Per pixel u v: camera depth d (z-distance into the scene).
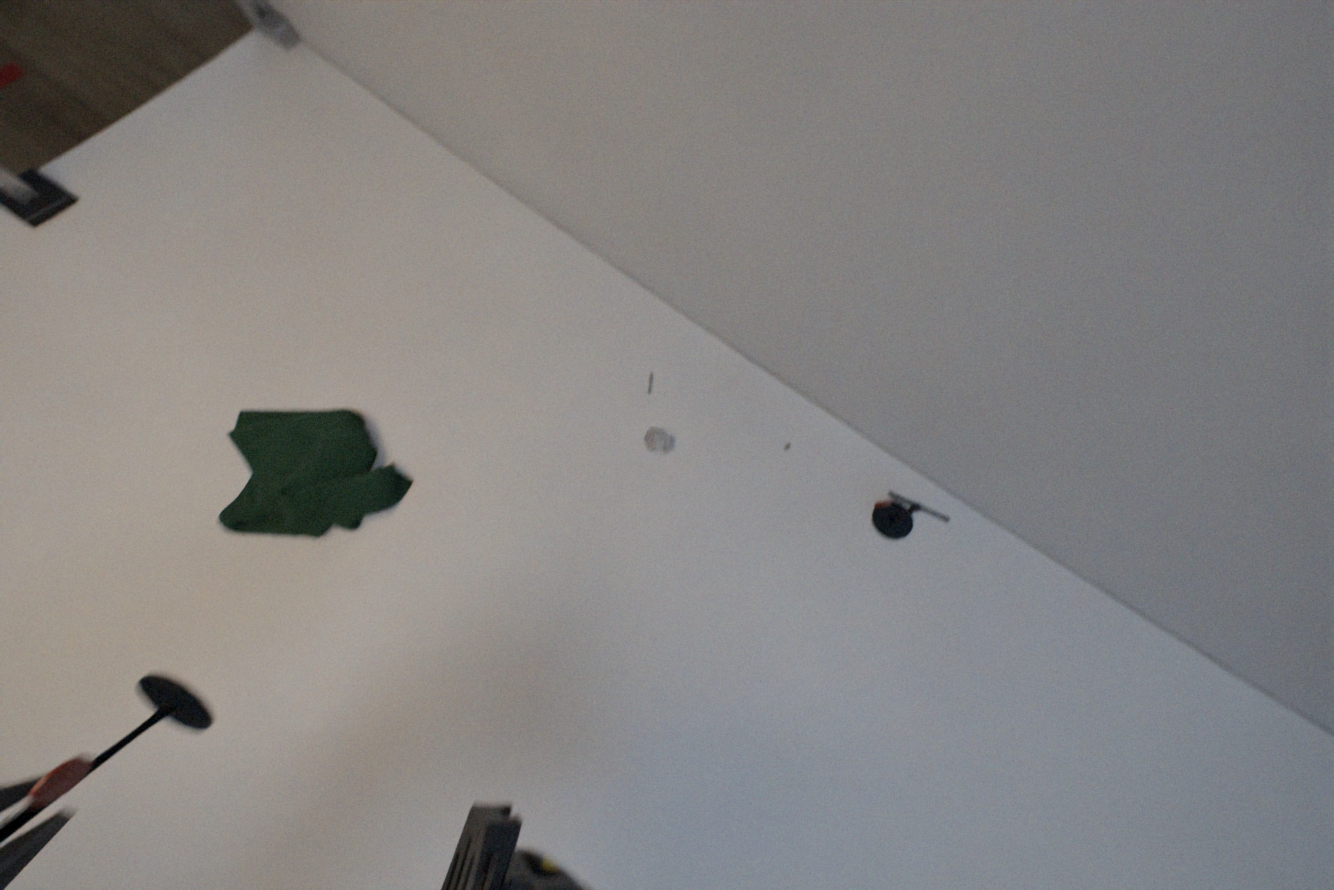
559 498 0.762
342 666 0.705
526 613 0.718
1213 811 0.661
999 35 0.335
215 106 0.949
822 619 0.713
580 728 0.680
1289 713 0.689
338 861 0.650
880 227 0.482
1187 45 0.298
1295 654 0.610
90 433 0.794
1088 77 0.326
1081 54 0.321
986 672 0.696
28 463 0.783
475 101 0.762
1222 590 0.594
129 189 0.903
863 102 0.410
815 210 0.513
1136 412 0.477
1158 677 0.697
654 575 0.730
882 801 0.658
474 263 0.871
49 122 1.828
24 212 0.875
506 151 0.811
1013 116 0.360
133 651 0.716
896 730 0.678
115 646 0.718
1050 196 0.382
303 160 0.923
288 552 0.745
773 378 0.811
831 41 0.393
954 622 0.712
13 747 0.692
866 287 0.548
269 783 0.673
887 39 0.371
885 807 0.657
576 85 0.599
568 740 0.677
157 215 0.891
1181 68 0.305
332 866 0.649
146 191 0.903
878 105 0.404
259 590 0.732
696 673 0.696
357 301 0.852
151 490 0.771
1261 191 0.325
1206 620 0.649
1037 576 0.728
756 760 0.669
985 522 0.748
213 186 0.907
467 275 0.865
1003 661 0.700
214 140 0.931
